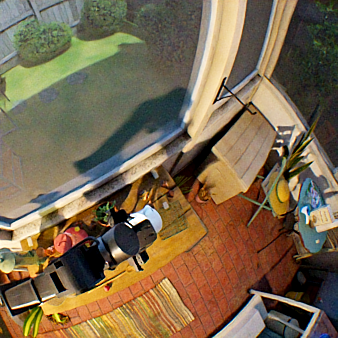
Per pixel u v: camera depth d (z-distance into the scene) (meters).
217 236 1.047
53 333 0.922
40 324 0.997
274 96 0.749
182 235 0.580
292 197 0.633
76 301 0.542
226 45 0.334
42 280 0.237
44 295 0.224
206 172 1.195
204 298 0.784
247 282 0.632
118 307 0.990
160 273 1.065
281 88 0.637
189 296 0.858
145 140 0.716
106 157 0.666
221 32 0.323
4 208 0.622
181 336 0.623
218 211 1.153
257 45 0.561
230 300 0.626
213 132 1.068
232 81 0.731
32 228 0.738
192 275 0.957
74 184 0.725
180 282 0.963
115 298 1.047
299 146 0.481
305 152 0.440
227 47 0.334
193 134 0.735
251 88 0.780
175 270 1.038
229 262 0.866
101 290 0.550
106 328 0.892
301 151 0.441
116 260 0.235
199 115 0.634
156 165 0.750
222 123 1.041
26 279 0.347
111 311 0.980
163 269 1.075
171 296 0.914
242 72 0.719
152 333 0.751
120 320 0.913
